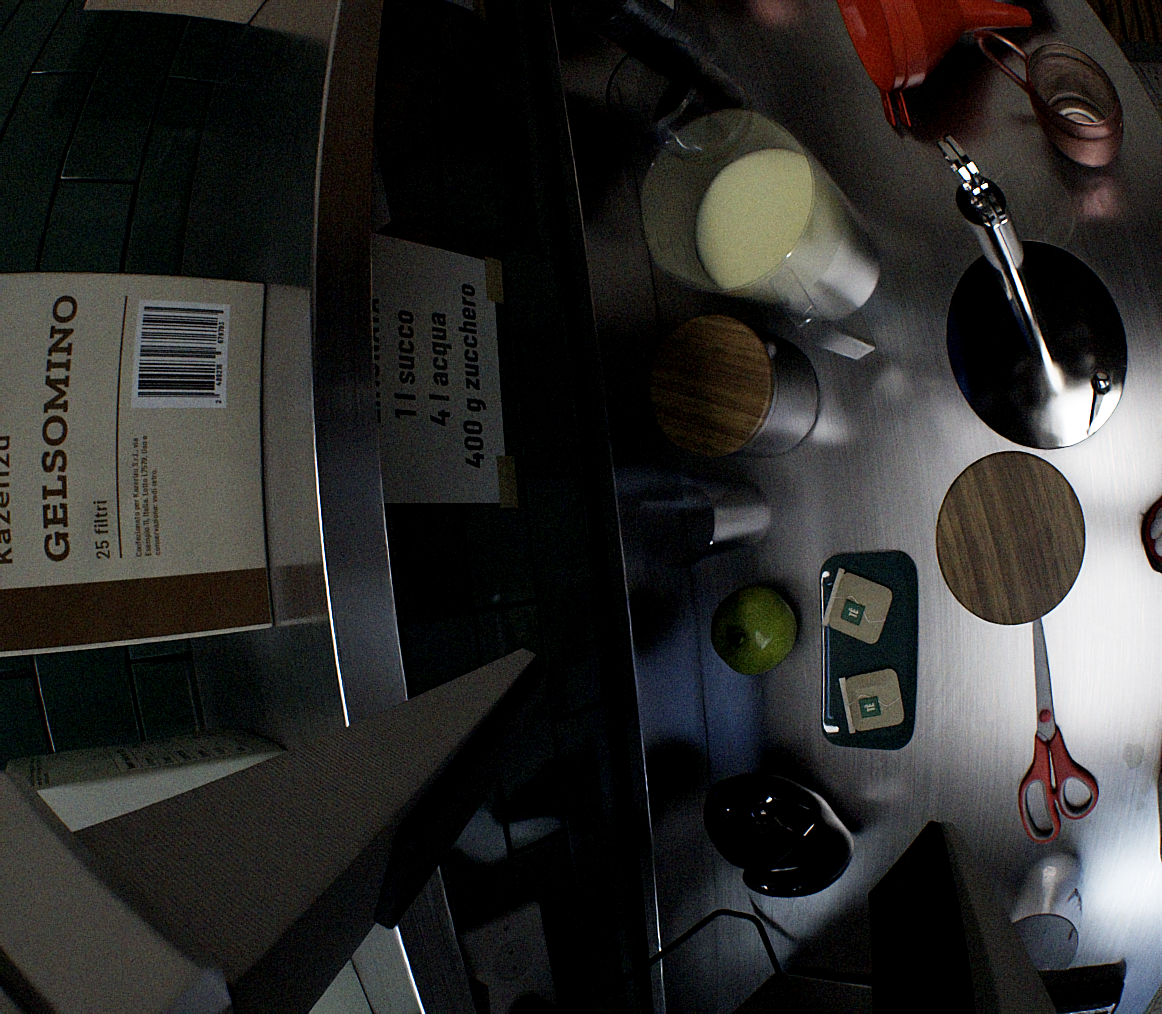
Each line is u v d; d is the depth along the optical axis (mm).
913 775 503
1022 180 403
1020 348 427
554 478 577
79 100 277
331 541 203
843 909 540
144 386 196
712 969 631
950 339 469
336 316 210
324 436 204
